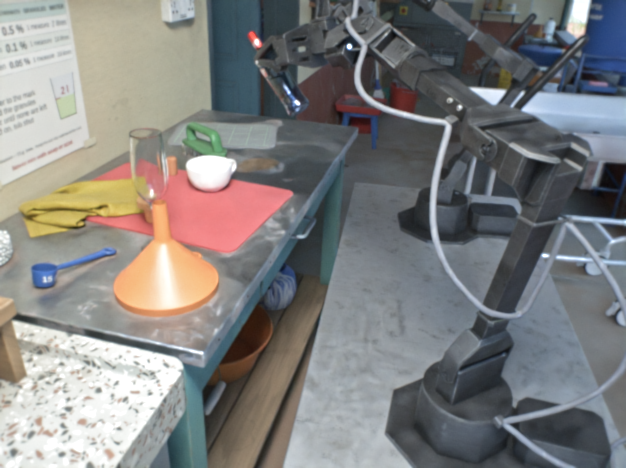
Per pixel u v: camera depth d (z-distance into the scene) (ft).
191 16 5.236
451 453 2.385
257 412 4.601
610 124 7.164
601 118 7.395
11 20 3.266
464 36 20.002
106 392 2.179
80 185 3.806
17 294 2.738
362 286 3.654
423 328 3.271
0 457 1.887
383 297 3.548
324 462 2.385
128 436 1.902
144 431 1.961
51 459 1.889
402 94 15.102
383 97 15.512
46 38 3.565
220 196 3.878
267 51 2.808
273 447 5.086
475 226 4.379
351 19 2.531
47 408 2.092
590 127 6.992
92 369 2.287
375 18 2.472
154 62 4.908
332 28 2.664
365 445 2.477
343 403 2.701
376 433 2.542
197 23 5.582
